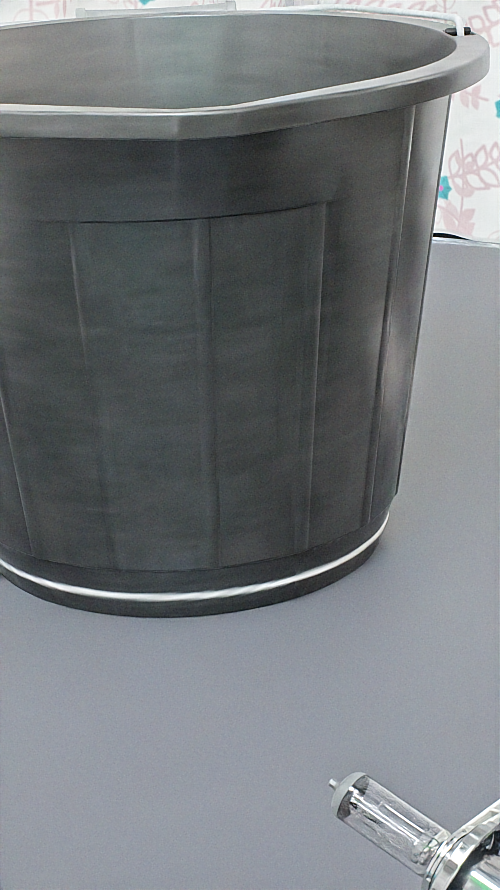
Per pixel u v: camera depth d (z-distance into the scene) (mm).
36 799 755
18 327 847
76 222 807
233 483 872
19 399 868
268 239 819
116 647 884
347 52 1026
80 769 777
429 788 751
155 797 753
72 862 710
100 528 886
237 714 816
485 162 1576
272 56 1053
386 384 908
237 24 1056
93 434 860
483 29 1536
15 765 782
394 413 929
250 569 900
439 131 884
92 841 724
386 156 840
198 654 874
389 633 886
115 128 763
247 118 761
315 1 1567
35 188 805
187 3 1444
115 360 838
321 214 825
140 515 877
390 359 904
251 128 764
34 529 904
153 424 853
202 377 842
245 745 790
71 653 880
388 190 850
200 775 768
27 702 835
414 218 881
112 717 818
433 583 938
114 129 763
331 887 687
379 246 860
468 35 949
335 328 860
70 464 873
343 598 926
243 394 851
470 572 949
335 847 713
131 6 1393
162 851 715
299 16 1041
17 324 846
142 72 1066
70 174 796
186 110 758
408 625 894
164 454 860
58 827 734
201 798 751
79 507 884
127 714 821
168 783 763
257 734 799
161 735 801
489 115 1560
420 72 826
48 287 829
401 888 685
